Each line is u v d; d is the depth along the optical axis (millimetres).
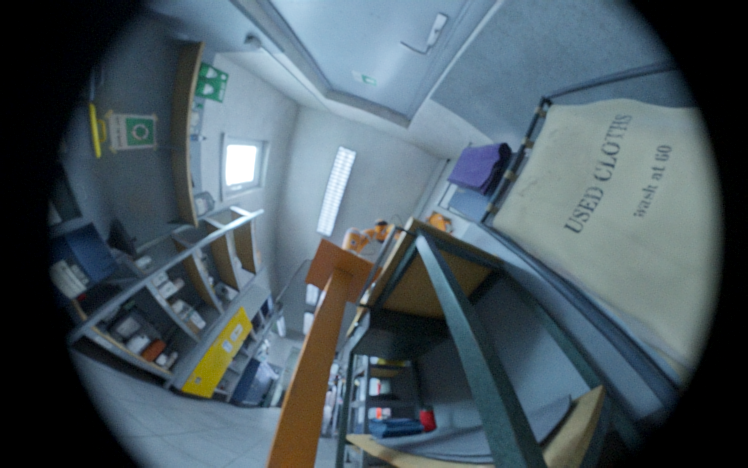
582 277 122
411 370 894
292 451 116
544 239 204
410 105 1000
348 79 853
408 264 539
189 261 715
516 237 271
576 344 221
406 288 683
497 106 436
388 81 752
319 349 351
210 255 1085
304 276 3089
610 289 82
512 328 470
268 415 1293
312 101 1337
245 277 1847
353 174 2131
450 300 242
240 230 1369
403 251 583
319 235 2605
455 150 1305
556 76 161
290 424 161
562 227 172
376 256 2835
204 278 774
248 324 1420
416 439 278
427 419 420
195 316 694
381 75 702
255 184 1617
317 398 238
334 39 429
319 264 675
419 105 921
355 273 701
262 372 1740
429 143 1506
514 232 272
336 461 265
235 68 537
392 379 1066
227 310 1132
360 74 747
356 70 706
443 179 1724
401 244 567
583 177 138
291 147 1880
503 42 171
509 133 560
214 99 546
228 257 1122
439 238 550
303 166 2033
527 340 386
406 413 717
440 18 218
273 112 1237
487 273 659
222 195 1058
